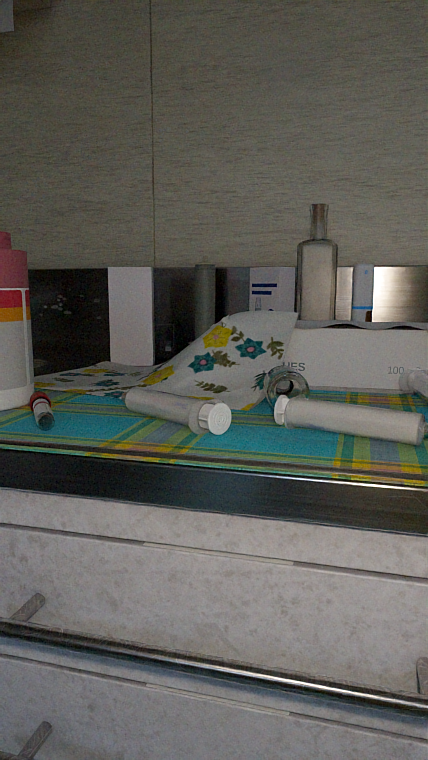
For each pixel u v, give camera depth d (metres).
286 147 0.792
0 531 0.398
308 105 0.775
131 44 0.827
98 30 0.837
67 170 0.886
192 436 0.394
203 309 0.791
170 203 0.850
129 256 0.881
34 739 0.398
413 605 0.326
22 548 0.396
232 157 0.814
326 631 0.344
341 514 0.315
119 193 0.869
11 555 0.399
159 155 0.843
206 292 0.787
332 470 0.319
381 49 0.740
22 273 0.475
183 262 0.859
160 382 0.561
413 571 0.323
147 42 0.821
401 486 0.305
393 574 0.333
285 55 0.773
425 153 0.746
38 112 0.884
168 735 0.388
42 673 0.409
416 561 0.322
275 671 0.316
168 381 0.558
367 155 0.765
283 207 0.806
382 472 0.313
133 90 0.837
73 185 0.888
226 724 0.374
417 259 0.769
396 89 0.743
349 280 0.783
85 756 0.411
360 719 0.347
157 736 0.390
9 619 0.365
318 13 0.753
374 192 0.770
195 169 0.831
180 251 0.858
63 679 0.405
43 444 0.369
